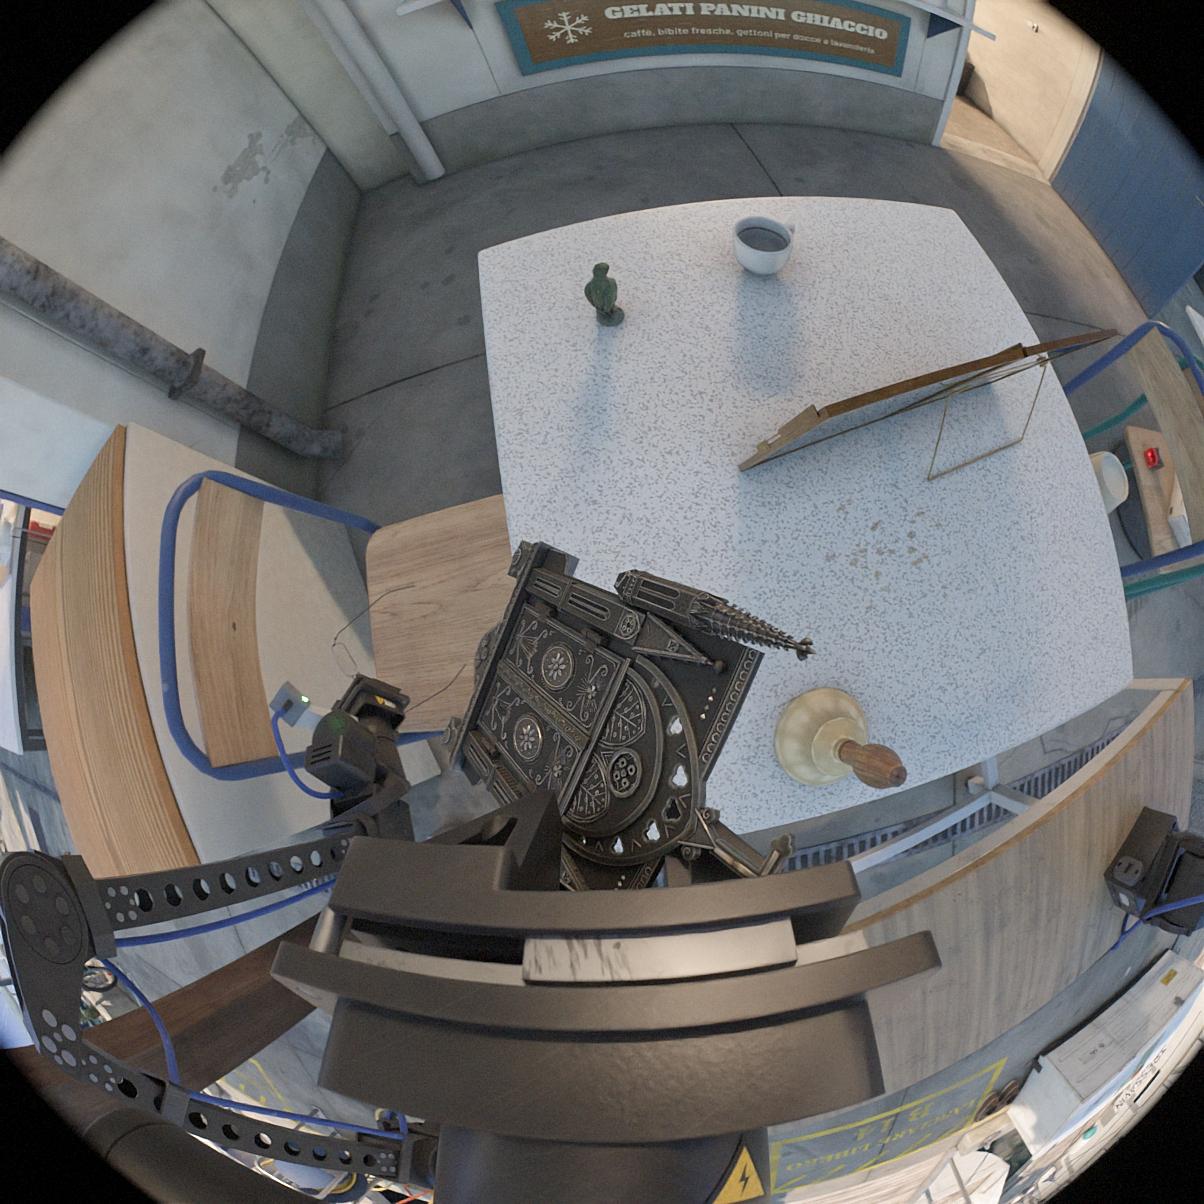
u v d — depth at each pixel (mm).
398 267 1416
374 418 1341
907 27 481
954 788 991
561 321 462
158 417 720
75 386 464
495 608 739
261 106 710
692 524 421
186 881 209
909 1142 736
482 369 1299
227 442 959
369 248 1463
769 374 424
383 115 1053
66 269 323
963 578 377
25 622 1502
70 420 488
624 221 468
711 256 446
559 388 453
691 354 437
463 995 54
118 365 574
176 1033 216
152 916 165
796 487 410
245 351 999
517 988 55
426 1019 52
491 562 747
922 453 394
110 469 539
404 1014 52
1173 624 852
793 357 422
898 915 320
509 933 66
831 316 420
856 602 392
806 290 427
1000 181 1094
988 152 1109
